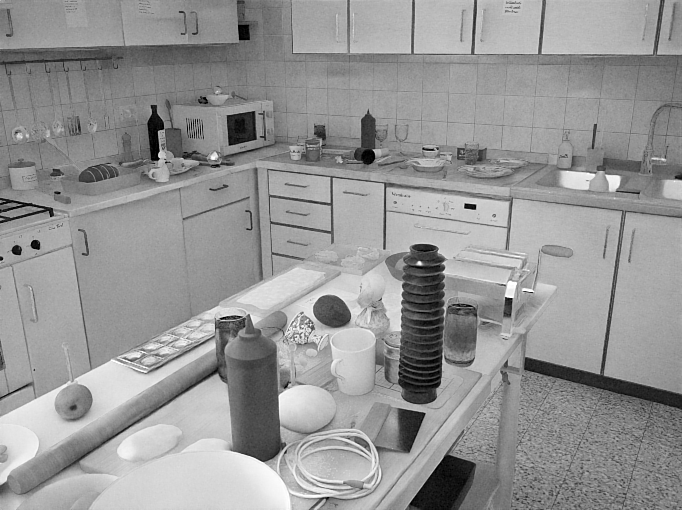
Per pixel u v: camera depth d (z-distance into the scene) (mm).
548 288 1758
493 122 3308
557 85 3095
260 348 974
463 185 2830
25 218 2488
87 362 2689
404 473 997
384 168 3145
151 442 1060
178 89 3684
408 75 3479
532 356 2912
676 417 2650
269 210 3477
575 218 2638
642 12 2534
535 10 2737
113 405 1227
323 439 1082
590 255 2649
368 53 3196
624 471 2330
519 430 2578
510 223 2789
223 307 1658
